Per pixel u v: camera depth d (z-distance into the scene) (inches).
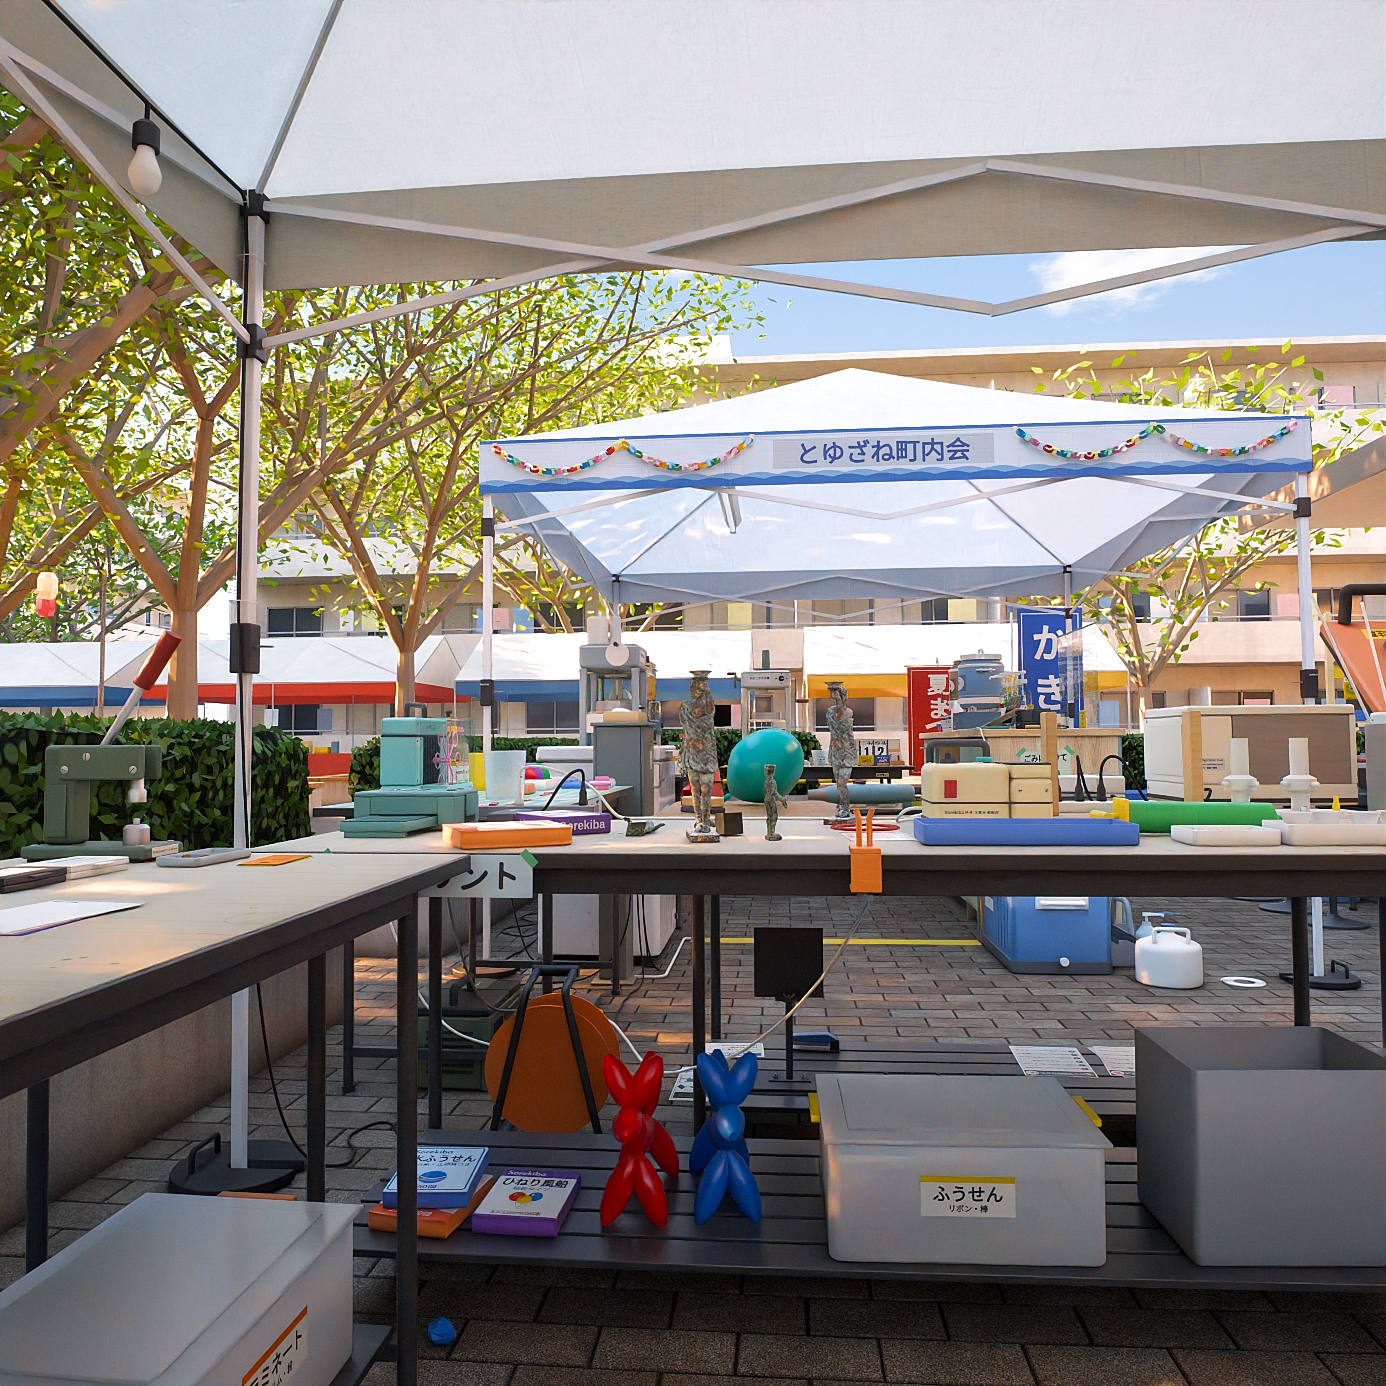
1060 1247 54.07
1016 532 246.52
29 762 74.03
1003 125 74.68
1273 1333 55.42
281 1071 102.39
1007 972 144.82
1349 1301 58.42
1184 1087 55.32
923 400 178.39
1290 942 163.57
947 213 77.19
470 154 78.45
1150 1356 53.58
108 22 62.49
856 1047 94.14
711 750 61.25
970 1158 54.66
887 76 71.50
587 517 208.55
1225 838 54.40
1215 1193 53.90
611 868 53.60
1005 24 67.56
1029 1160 54.43
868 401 182.99
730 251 78.58
